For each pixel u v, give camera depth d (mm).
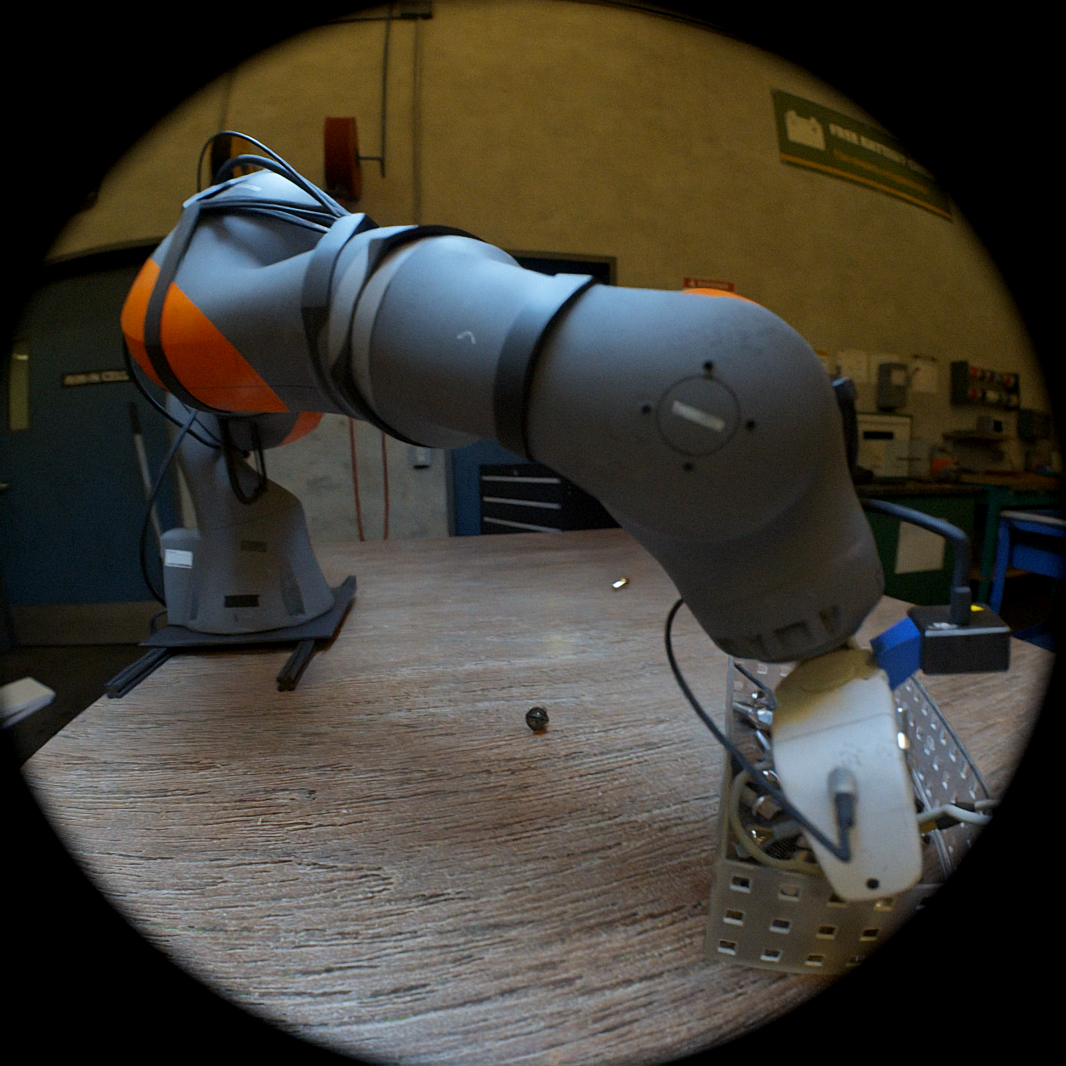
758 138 2628
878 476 2994
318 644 711
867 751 171
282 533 740
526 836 341
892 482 2606
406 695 562
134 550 2517
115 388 2368
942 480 2618
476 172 2395
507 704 538
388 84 2231
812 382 170
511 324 207
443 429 270
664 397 176
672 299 181
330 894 286
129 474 2452
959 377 3087
